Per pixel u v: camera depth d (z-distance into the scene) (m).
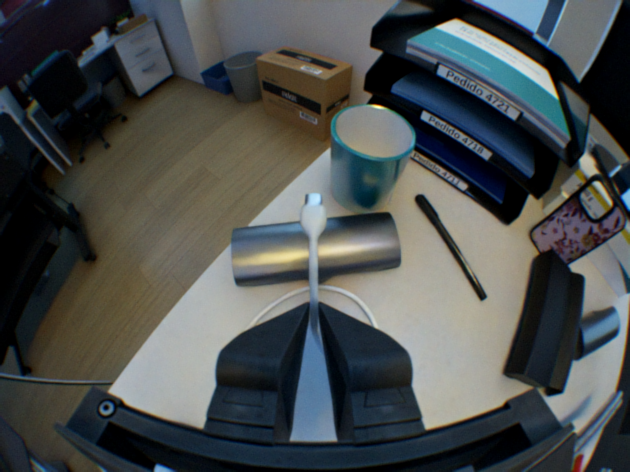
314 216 0.137
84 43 1.138
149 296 1.010
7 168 0.387
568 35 0.178
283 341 0.079
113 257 1.092
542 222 0.235
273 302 0.231
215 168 1.334
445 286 0.241
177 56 1.643
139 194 1.272
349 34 0.993
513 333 0.213
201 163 1.355
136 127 1.582
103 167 1.404
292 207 0.282
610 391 0.135
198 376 0.201
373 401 0.058
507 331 0.214
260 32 1.283
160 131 1.523
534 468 0.083
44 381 0.213
